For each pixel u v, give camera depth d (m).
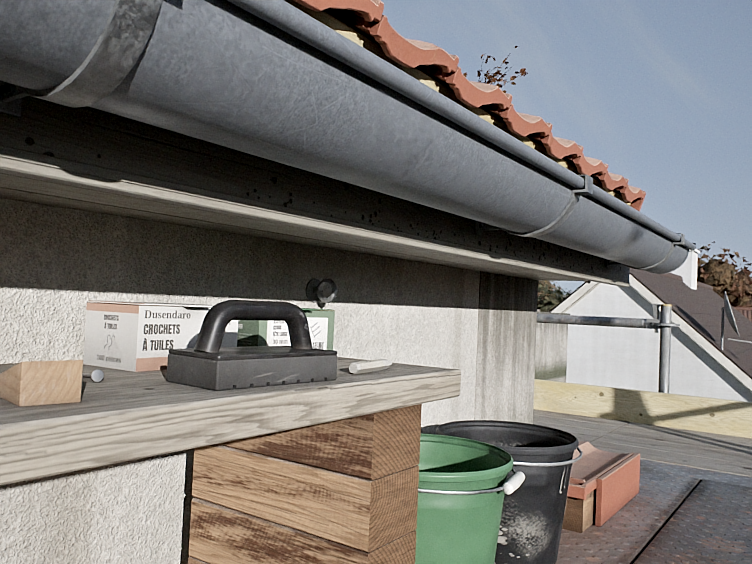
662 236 1.534
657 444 2.544
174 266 0.931
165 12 0.394
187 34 0.411
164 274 0.917
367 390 0.666
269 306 0.625
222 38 0.431
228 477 0.826
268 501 0.784
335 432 0.731
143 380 0.593
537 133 1.276
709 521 1.602
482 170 0.762
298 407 0.580
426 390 0.764
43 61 0.374
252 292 1.057
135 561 0.886
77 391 0.459
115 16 0.370
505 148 0.767
